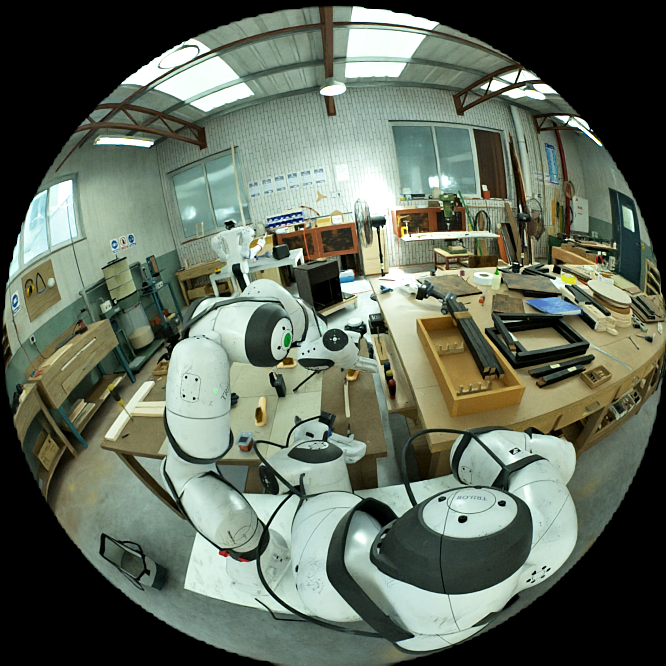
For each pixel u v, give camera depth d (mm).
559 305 1122
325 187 4226
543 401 700
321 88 2185
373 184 4189
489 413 729
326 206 4398
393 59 2076
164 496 1030
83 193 2038
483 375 855
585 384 688
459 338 1119
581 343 817
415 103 3347
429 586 100
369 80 2941
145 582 601
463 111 3227
